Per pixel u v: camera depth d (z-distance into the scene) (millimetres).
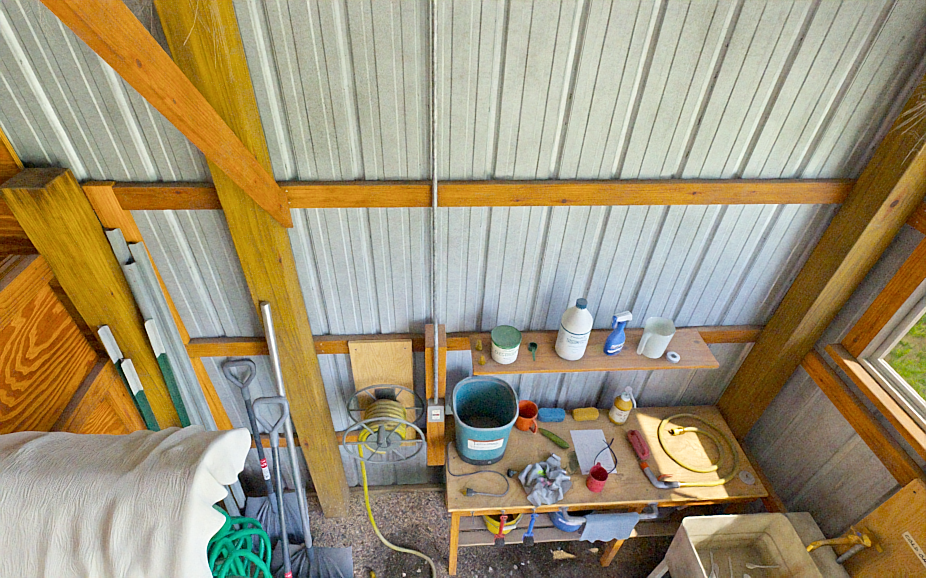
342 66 1410
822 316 1959
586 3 1341
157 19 1295
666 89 1498
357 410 2307
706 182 1688
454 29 1354
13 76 1365
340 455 2658
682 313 2157
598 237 1876
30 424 1537
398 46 1379
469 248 1853
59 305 1668
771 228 1879
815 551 1966
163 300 1841
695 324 2209
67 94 1407
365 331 2111
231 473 1326
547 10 1338
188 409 2098
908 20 1408
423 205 1672
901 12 1393
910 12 1396
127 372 1848
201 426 1518
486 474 2195
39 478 1160
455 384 2393
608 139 1596
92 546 1111
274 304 1743
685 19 1373
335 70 1406
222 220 1708
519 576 2639
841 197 1753
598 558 2722
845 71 1514
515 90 1476
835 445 2025
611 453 2294
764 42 1425
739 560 2220
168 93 852
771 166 1697
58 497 1139
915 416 1656
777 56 1453
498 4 1335
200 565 1168
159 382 1990
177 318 1960
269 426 1915
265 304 1711
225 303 1967
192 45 1182
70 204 1504
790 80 1503
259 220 1513
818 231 1917
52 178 1447
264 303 1717
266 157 1492
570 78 1478
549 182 1659
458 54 1398
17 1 1252
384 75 1424
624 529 2152
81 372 1768
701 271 1999
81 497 1142
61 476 1167
